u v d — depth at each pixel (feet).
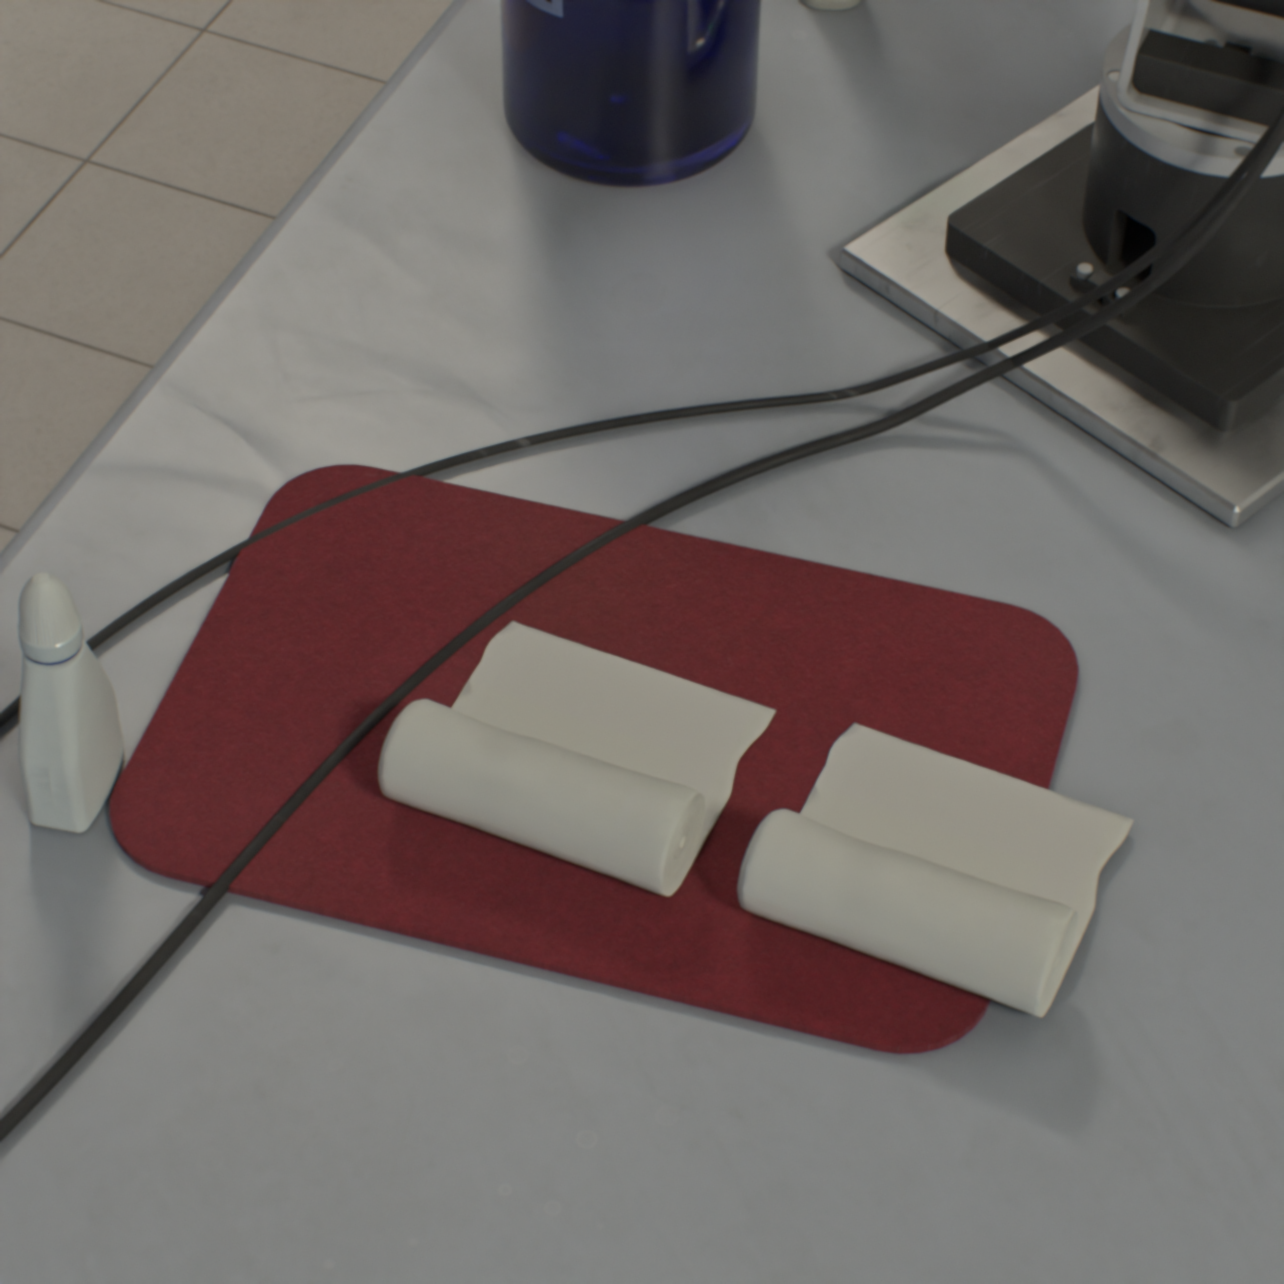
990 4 4.494
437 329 4.017
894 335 4.018
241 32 9.313
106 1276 3.081
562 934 3.353
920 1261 3.101
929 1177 3.167
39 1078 3.237
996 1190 3.157
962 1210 3.141
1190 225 3.677
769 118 4.314
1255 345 3.883
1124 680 3.622
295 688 3.585
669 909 3.377
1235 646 3.660
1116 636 3.669
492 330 4.017
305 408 3.916
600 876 3.406
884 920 3.260
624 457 3.862
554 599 3.683
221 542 3.758
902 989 3.308
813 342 4.007
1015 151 4.214
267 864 3.413
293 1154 3.178
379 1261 3.096
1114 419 3.864
